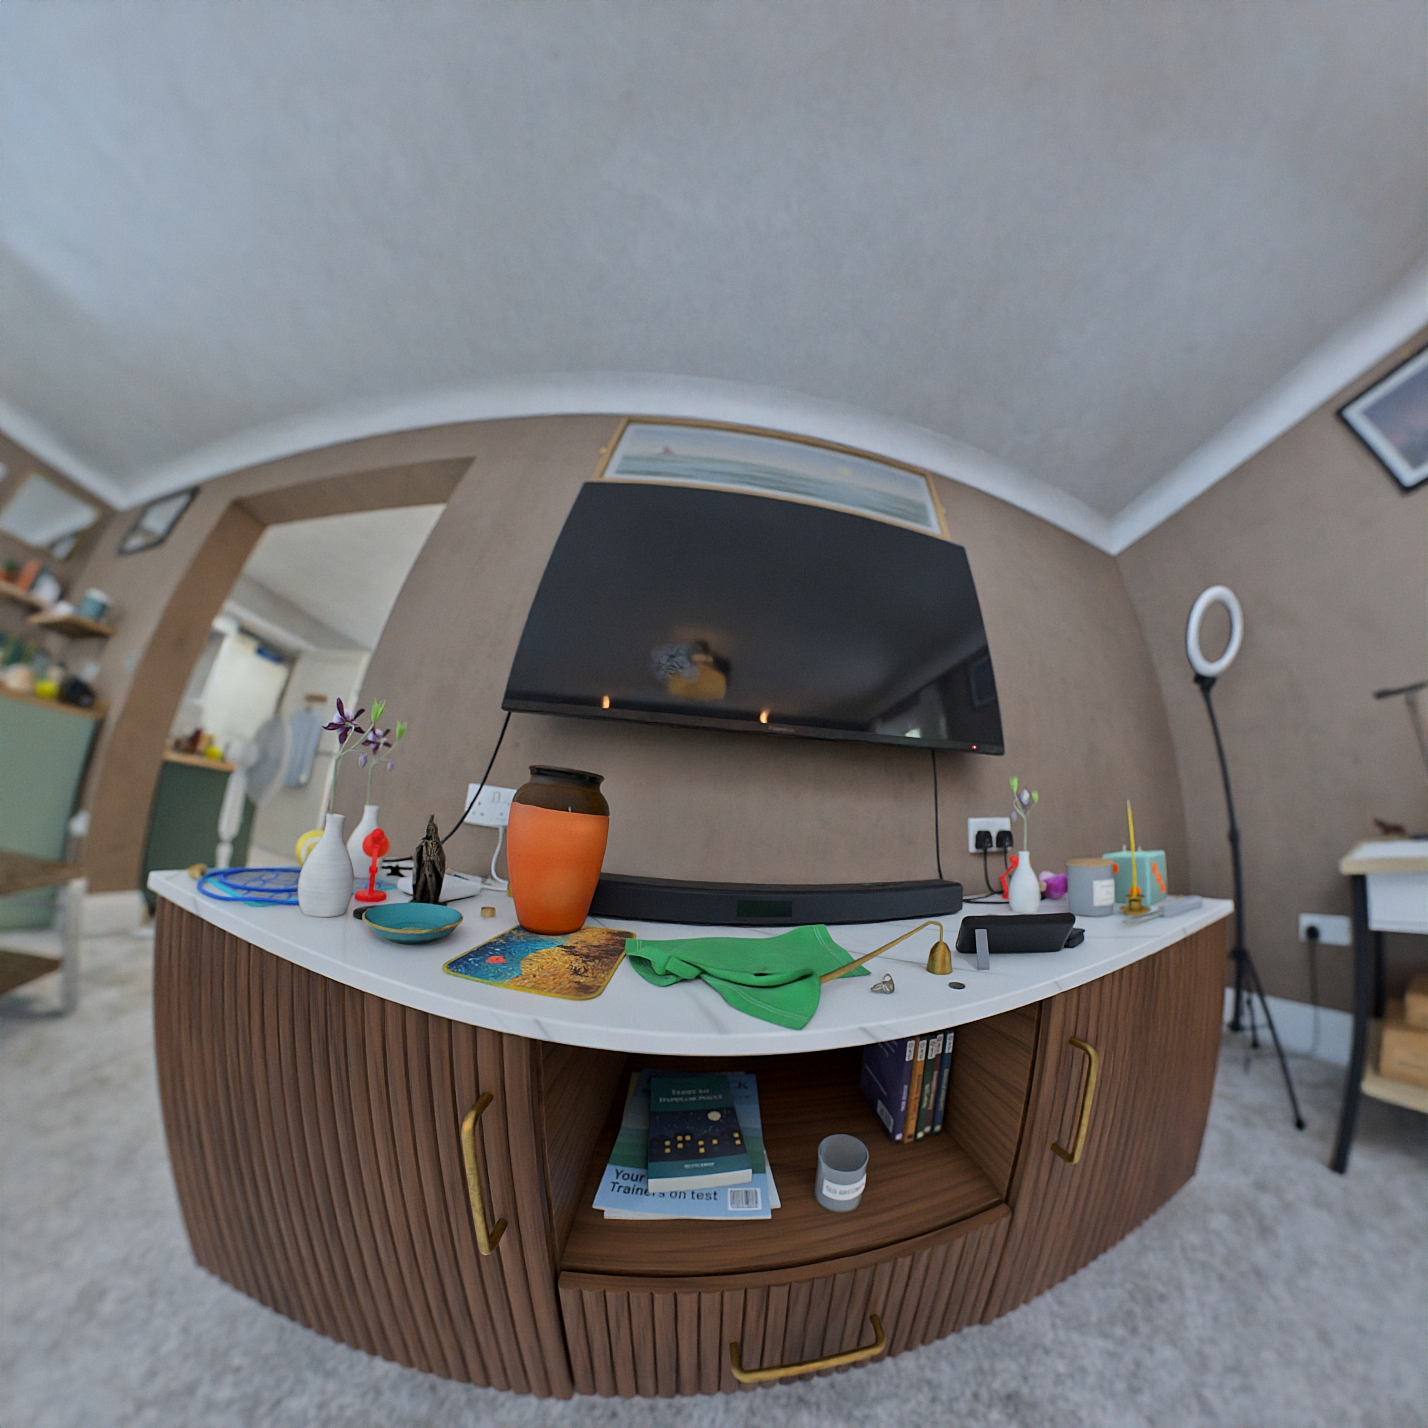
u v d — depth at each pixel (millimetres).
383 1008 178
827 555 789
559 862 373
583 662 628
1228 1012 616
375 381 703
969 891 755
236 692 2101
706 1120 354
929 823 783
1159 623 1137
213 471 635
